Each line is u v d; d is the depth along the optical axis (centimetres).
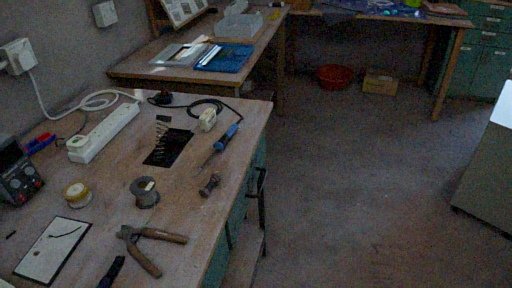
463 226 154.8
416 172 189.9
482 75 240.6
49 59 94.5
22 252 54.9
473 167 142.5
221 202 65.0
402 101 261.5
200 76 114.1
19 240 57.2
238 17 160.7
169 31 161.7
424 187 179.2
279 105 242.6
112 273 51.2
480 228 152.8
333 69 295.6
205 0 174.3
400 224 158.7
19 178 63.0
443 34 246.8
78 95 107.9
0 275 50.4
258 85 293.4
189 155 78.1
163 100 98.3
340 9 210.2
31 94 89.6
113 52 125.2
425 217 161.4
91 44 112.3
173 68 121.0
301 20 283.7
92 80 115.7
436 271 135.6
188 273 52.1
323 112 250.5
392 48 278.2
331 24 207.1
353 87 284.4
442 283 130.5
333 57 297.8
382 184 182.8
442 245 146.6
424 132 223.9
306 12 207.1
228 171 72.8
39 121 94.0
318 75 276.1
